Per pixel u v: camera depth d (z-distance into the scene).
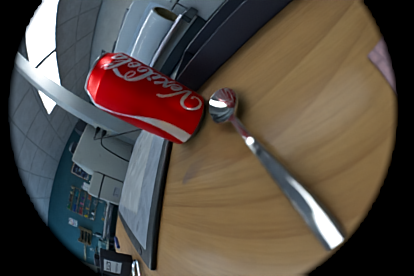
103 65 0.092
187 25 0.383
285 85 0.074
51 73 1.211
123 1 1.632
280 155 0.059
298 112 0.060
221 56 0.154
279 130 0.066
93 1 1.288
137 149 0.414
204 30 0.232
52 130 1.739
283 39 0.089
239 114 0.100
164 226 0.107
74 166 2.561
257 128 0.080
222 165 0.090
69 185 2.159
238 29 0.127
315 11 0.063
